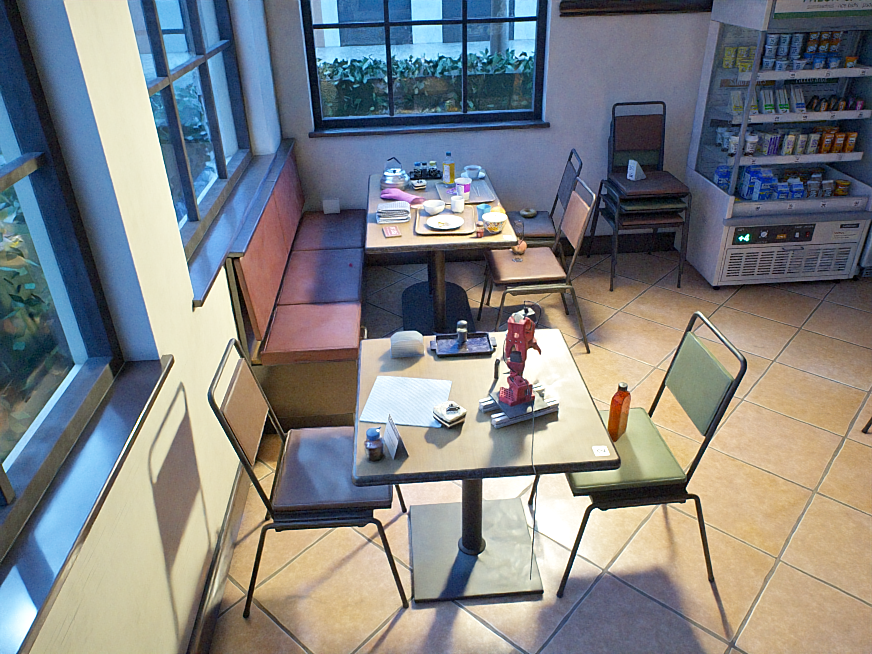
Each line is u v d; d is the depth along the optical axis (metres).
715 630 2.180
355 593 2.342
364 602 2.309
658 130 4.281
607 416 2.421
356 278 3.563
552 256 3.674
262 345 3.054
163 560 1.866
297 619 2.257
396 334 2.363
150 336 1.888
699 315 2.227
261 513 2.687
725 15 3.873
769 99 3.990
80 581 1.399
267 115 3.812
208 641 2.159
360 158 4.387
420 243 3.228
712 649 2.122
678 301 4.166
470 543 2.434
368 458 1.858
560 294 4.291
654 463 2.192
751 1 3.590
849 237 4.118
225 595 2.349
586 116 4.352
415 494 2.758
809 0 3.452
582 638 2.168
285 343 2.987
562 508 2.668
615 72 4.228
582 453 1.872
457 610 2.271
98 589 1.476
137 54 1.882
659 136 4.292
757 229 4.046
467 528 2.402
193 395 2.209
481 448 1.902
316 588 2.365
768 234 4.067
